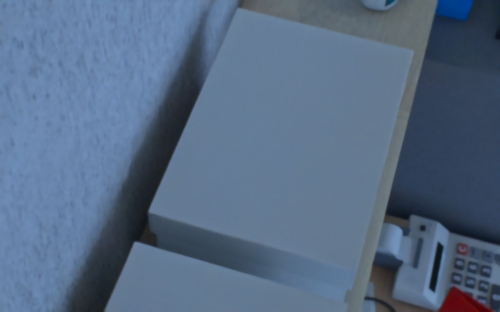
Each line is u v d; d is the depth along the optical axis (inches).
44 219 24.51
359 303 34.39
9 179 21.37
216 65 35.12
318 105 34.08
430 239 66.29
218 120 33.47
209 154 32.51
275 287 29.36
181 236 31.65
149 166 34.56
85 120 25.68
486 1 59.14
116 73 27.37
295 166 32.32
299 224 30.85
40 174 23.30
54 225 25.45
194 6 34.87
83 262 29.25
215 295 29.11
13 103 20.43
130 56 28.32
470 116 58.91
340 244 30.43
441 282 65.22
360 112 33.94
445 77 56.63
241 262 32.21
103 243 31.02
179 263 29.77
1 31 18.86
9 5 18.91
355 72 35.15
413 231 66.65
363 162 32.54
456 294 42.19
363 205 31.41
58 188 24.95
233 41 35.92
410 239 66.16
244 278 29.52
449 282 65.25
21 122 21.17
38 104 21.91
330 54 35.68
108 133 28.19
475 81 56.10
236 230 30.62
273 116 33.68
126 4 26.56
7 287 23.14
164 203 31.17
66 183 25.51
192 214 30.94
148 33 29.62
